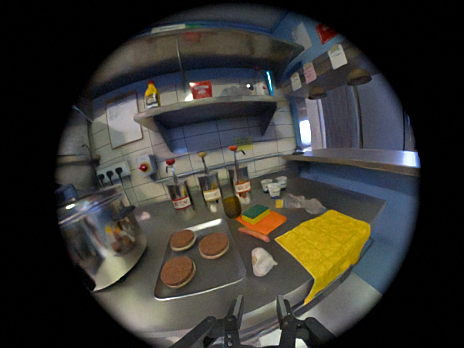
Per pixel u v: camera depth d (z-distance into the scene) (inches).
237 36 13.20
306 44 16.26
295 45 15.42
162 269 9.53
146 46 10.17
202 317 6.17
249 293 7.89
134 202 23.70
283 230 14.72
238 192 23.50
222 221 18.87
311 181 29.29
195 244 14.79
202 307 6.99
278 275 8.98
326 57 12.04
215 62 19.91
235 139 27.66
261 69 24.83
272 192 23.35
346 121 46.48
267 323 12.04
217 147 26.94
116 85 15.14
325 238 11.27
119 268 8.52
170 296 7.66
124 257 9.49
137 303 6.58
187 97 22.17
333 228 12.27
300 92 24.28
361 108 39.32
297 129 31.32
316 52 15.62
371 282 14.65
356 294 7.38
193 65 19.23
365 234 9.56
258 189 31.38
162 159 23.87
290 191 26.12
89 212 7.03
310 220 15.01
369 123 38.39
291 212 18.24
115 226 9.52
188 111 16.60
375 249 15.09
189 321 5.79
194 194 27.21
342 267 10.28
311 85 20.12
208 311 6.66
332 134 56.97
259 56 19.44
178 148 24.42
